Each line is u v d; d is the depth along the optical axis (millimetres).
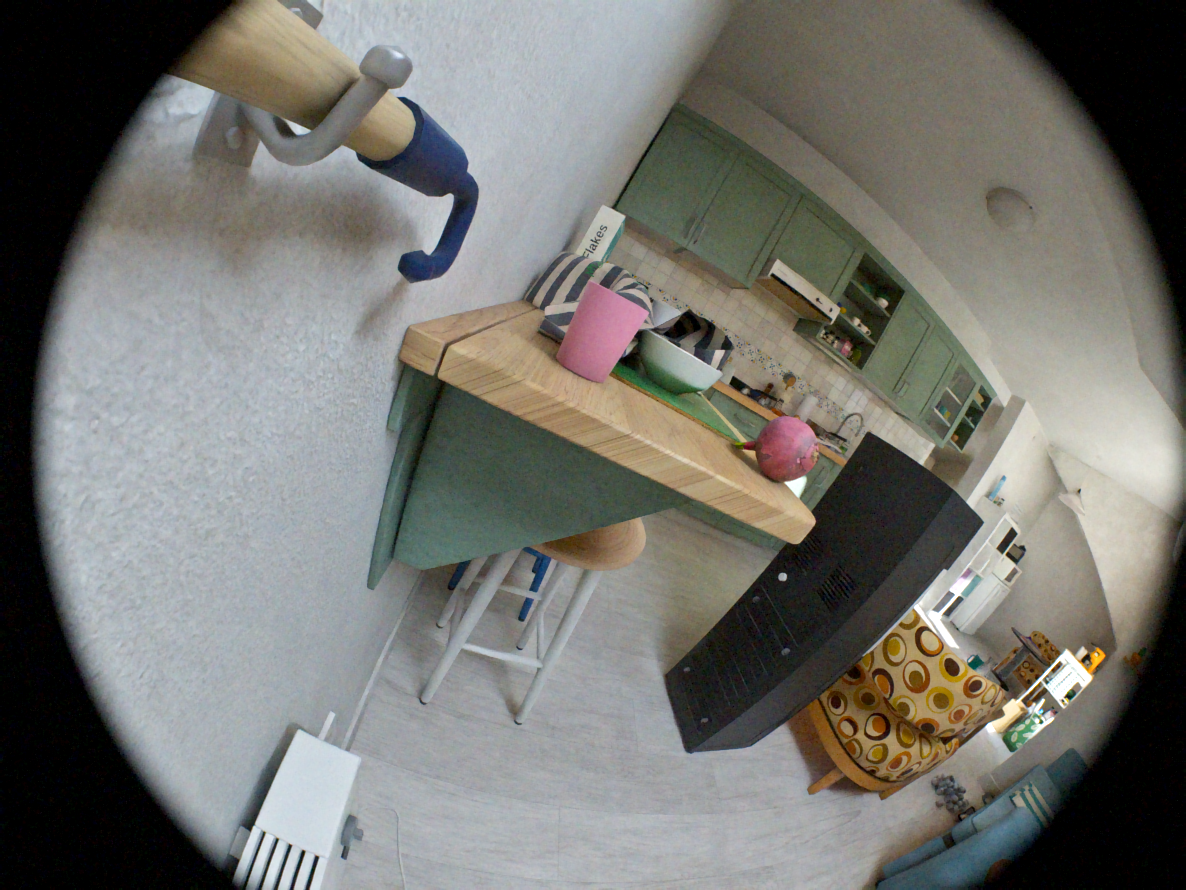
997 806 531
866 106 1307
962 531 700
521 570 1387
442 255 183
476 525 447
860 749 871
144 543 70
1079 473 2535
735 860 650
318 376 166
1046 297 1454
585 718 951
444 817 540
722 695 961
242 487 128
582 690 1038
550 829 614
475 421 397
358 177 117
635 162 1573
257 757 169
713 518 2333
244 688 152
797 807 861
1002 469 3134
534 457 416
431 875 411
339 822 166
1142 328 777
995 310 2100
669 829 706
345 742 518
